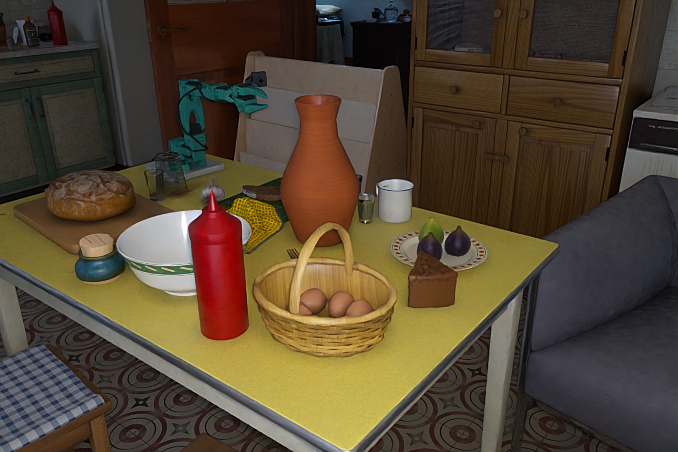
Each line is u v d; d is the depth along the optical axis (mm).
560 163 2383
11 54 3272
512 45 2348
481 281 1127
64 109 3602
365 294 1024
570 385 1420
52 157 3608
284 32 3532
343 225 1252
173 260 1176
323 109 1159
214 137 3340
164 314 1028
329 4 8653
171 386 2040
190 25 3043
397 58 5161
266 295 1003
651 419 1303
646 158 2056
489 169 2574
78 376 1381
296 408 808
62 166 3679
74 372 1395
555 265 1386
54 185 1350
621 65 2135
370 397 827
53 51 3444
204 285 919
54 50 3447
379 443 1790
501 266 1182
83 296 1087
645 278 1534
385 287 978
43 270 1181
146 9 2865
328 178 1191
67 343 2279
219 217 897
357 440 753
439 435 1819
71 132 3669
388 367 888
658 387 1316
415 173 2814
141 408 1940
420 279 1014
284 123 3212
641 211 1600
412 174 2826
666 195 1734
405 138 2999
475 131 2567
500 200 2589
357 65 5365
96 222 1344
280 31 3507
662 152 2017
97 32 3739
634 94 2255
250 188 1558
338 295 990
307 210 1204
